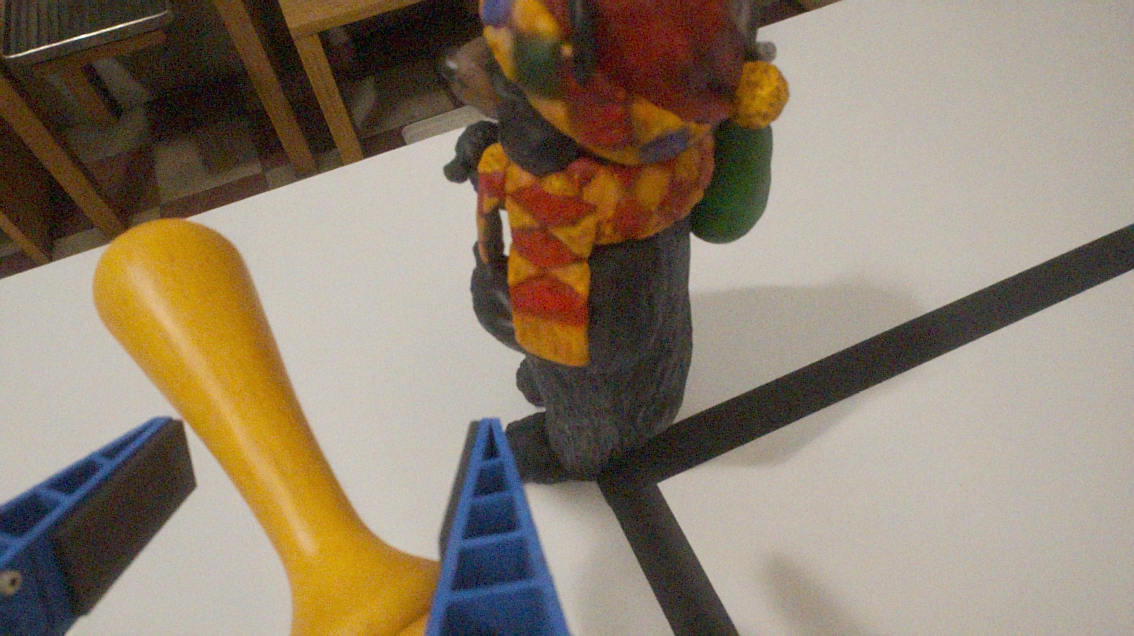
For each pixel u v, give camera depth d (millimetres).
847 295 299
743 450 263
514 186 154
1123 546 234
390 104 1548
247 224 349
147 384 299
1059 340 279
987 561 235
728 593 235
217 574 251
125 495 111
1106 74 364
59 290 333
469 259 325
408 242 334
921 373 276
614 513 253
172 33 1535
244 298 134
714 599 234
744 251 316
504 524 105
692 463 261
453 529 96
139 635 241
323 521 118
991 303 291
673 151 144
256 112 1566
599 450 234
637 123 133
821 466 257
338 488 124
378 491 264
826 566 238
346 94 1579
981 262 303
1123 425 258
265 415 124
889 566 236
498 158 160
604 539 248
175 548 258
